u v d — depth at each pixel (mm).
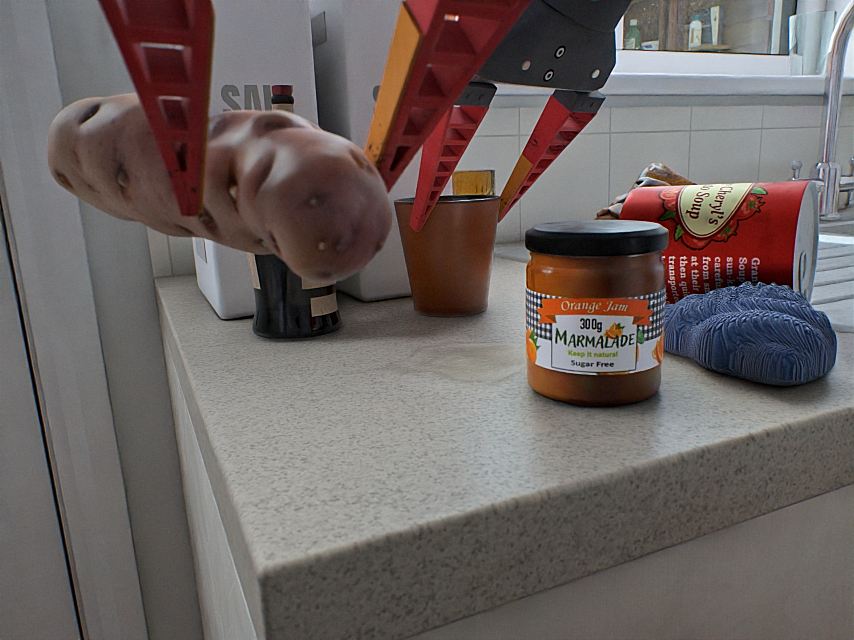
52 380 712
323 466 259
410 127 173
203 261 564
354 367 383
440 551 218
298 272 155
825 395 310
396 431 289
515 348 407
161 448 784
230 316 513
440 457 262
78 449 734
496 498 229
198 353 425
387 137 169
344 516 222
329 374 372
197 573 720
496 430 286
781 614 336
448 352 405
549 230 303
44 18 642
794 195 401
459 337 438
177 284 687
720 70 1172
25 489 733
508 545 229
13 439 718
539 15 369
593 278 290
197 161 156
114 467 750
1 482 722
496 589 231
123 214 213
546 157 485
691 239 426
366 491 238
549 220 935
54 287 692
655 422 288
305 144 154
